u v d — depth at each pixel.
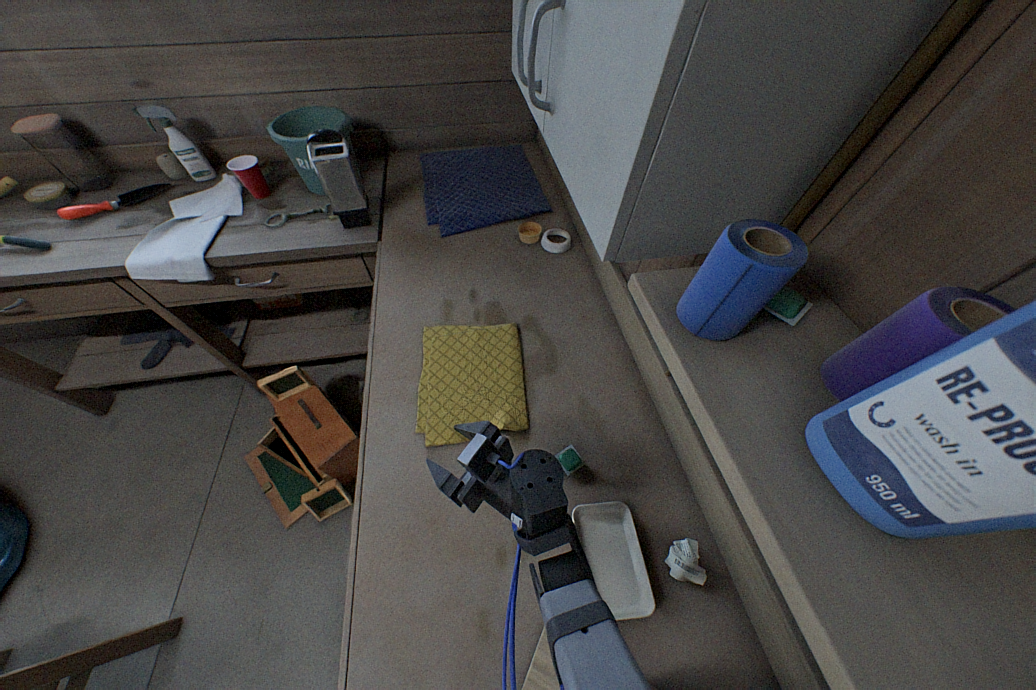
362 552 0.597
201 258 1.029
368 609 0.552
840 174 0.359
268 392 1.372
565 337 0.869
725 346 0.342
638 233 0.407
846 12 0.259
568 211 1.182
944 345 0.233
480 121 1.384
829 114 0.323
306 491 1.484
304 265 1.156
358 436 1.445
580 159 0.468
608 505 0.629
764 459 0.278
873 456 0.231
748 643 0.530
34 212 1.163
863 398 0.241
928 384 0.200
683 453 0.672
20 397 1.749
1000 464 0.175
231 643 1.205
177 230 1.099
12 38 1.008
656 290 0.386
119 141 1.252
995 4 0.247
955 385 0.188
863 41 0.277
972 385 0.181
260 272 1.152
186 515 1.439
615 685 0.254
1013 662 0.208
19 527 1.365
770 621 0.504
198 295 1.190
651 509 0.639
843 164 0.341
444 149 1.431
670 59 0.268
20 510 1.447
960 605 0.224
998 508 0.183
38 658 1.180
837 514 0.254
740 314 0.308
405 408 0.755
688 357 0.334
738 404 0.306
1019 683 0.202
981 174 0.263
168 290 1.153
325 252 1.087
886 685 0.202
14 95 1.108
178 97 1.177
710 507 0.610
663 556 0.596
